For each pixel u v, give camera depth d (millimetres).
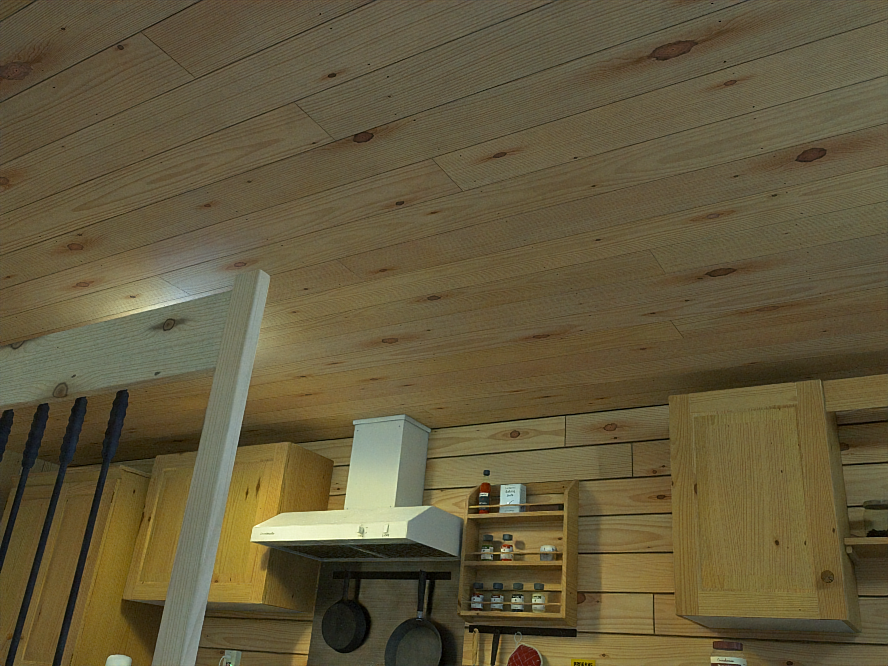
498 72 1506
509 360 2769
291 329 2685
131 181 1950
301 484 3557
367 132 1701
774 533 2353
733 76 1464
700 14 1342
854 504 2563
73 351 1190
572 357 2699
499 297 2344
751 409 2532
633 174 1755
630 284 2206
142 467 4491
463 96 1574
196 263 2311
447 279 2270
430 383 3039
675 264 2088
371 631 3304
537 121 1623
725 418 2566
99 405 3660
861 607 2443
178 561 900
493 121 1634
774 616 2267
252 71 1560
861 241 1918
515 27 1402
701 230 1933
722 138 1622
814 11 1316
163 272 2381
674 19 1356
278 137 1743
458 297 2366
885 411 2622
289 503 3474
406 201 1927
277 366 3013
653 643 2715
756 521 2392
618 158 1709
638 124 1605
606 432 3108
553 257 2109
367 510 3157
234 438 951
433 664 3076
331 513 3224
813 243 1943
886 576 2441
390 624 3270
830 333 2374
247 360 988
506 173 1791
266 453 3571
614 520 2954
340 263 2238
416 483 3404
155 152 1832
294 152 1787
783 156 1657
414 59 1493
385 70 1526
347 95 1600
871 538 2308
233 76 1578
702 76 1471
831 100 1498
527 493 3169
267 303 2518
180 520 3692
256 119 1693
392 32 1437
